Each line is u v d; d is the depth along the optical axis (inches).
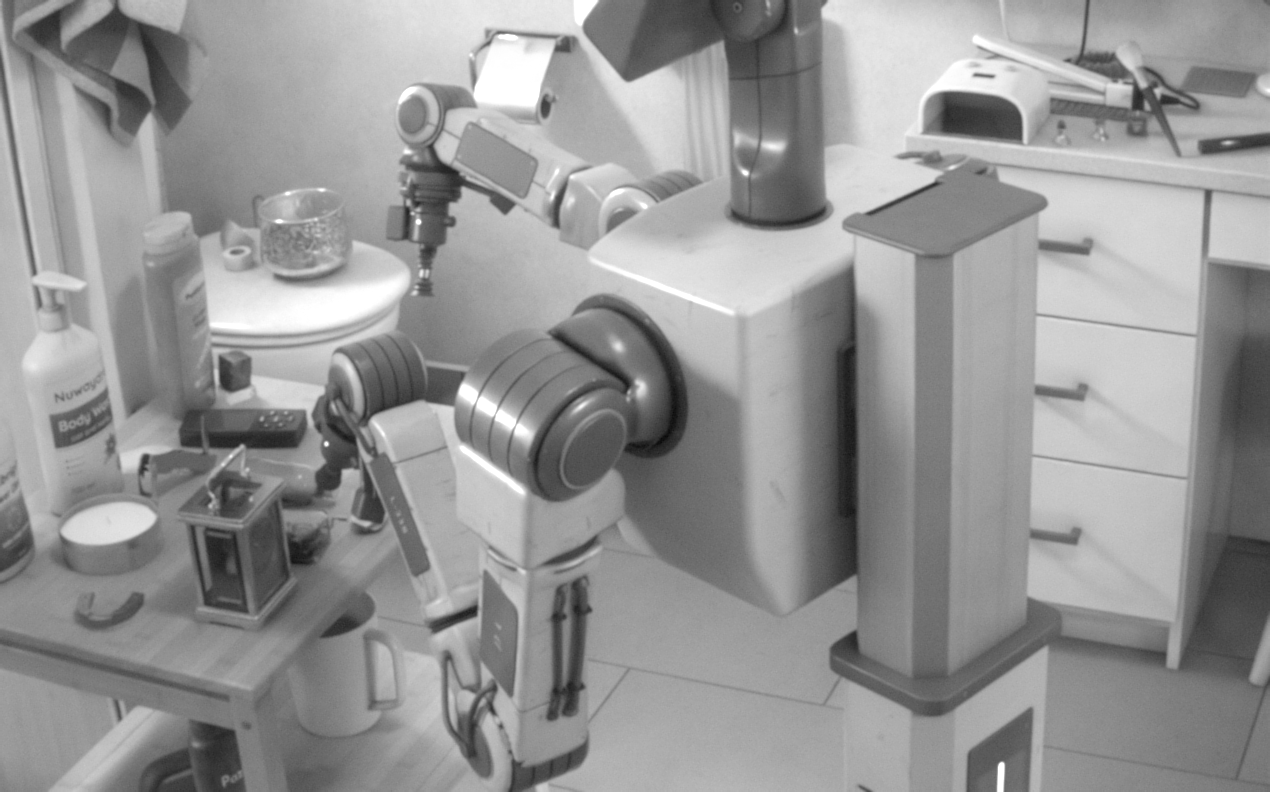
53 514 86.18
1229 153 114.02
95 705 103.95
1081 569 126.18
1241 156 113.59
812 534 65.36
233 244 144.26
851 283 63.12
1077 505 124.47
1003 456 63.63
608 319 63.18
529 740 68.48
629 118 144.77
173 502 86.60
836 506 65.78
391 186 154.65
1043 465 124.23
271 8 152.09
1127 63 115.18
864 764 67.29
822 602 136.33
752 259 63.00
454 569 71.14
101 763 92.53
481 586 67.31
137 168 93.32
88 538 82.47
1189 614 128.42
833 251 63.22
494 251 153.60
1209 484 128.24
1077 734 122.57
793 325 61.87
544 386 61.02
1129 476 122.33
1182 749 120.59
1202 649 129.16
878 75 136.42
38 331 92.95
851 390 64.17
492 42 144.61
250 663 76.20
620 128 145.37
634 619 135.75
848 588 137.59
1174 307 116.82
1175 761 119.66
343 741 93.41
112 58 88.00
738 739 124.16
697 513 64.64
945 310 59.80
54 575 82.01
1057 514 125.24
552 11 143.51
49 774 107.85
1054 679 127.50
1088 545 125.31
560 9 143.22
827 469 64.93
